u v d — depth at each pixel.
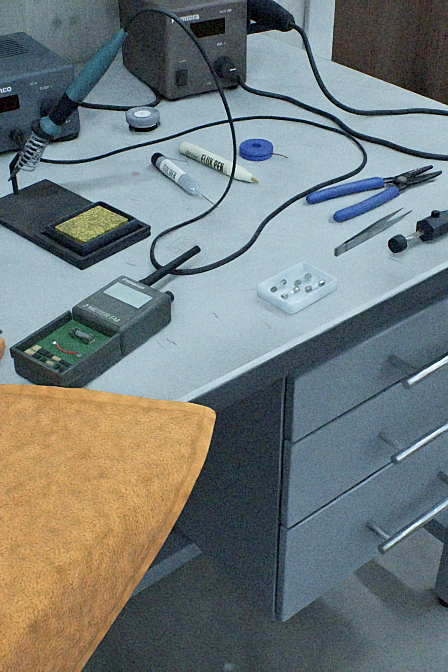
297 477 0.911
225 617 1.471
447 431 0.984
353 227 0.902
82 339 0.721
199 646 1.427
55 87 1.027
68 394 0.677
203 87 1.173
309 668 1.395
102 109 1.151
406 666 1.396
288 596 1.024
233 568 1.096
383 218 0.903
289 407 0.853
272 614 1.059
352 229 0.899
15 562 0.557
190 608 1.486
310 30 1.539
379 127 1.100
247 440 0.942
